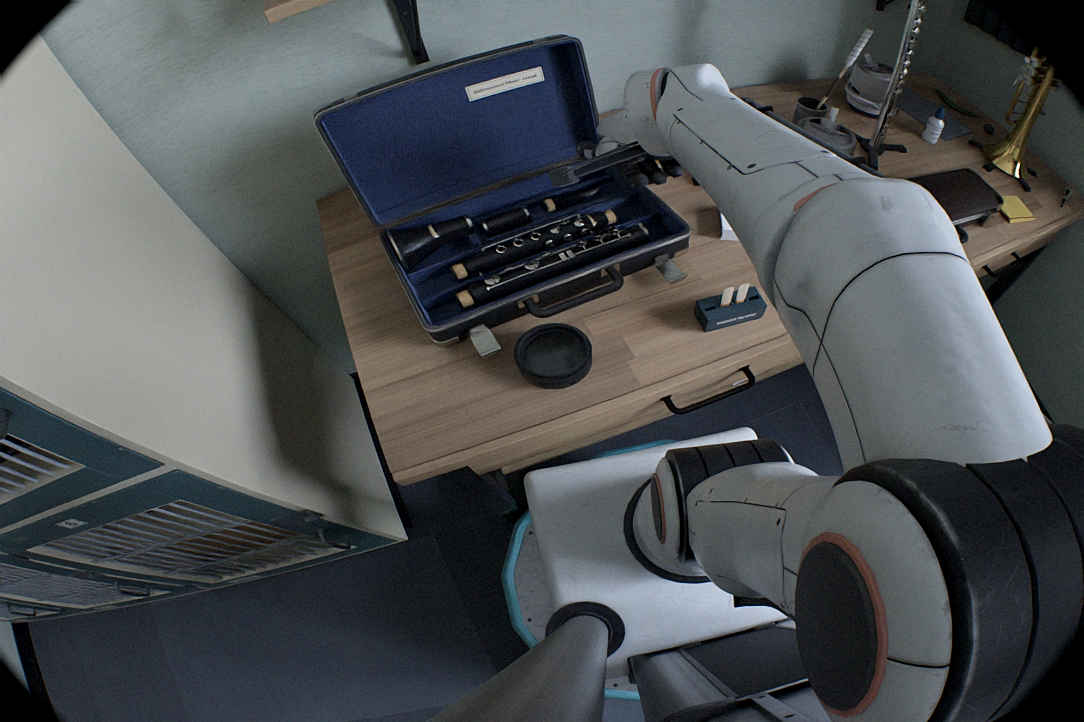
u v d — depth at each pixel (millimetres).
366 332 726
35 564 676
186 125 649
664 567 560
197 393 643
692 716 255
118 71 499
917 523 93
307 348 1201
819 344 165
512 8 664
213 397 683
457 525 1326
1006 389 108
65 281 424
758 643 444
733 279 694
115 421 445
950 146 801
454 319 655
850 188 147
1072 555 68
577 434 736
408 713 1076
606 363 657
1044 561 70
